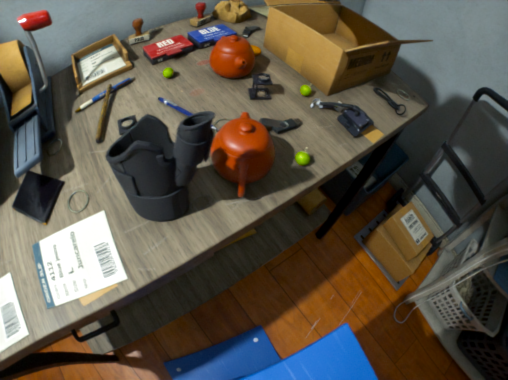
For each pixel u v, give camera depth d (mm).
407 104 566
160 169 277
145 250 339
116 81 507
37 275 290
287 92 523
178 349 1001
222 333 1062
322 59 487
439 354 984
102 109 441
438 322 1012
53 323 259
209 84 515
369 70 550
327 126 485
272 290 1181
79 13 458
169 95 490
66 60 543
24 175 371
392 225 1147
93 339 797
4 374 328
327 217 1175
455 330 977
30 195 346
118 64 519
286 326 1099
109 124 443
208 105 483
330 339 270
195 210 376
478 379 851
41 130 402
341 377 242
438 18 754
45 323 255
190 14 695
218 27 612
